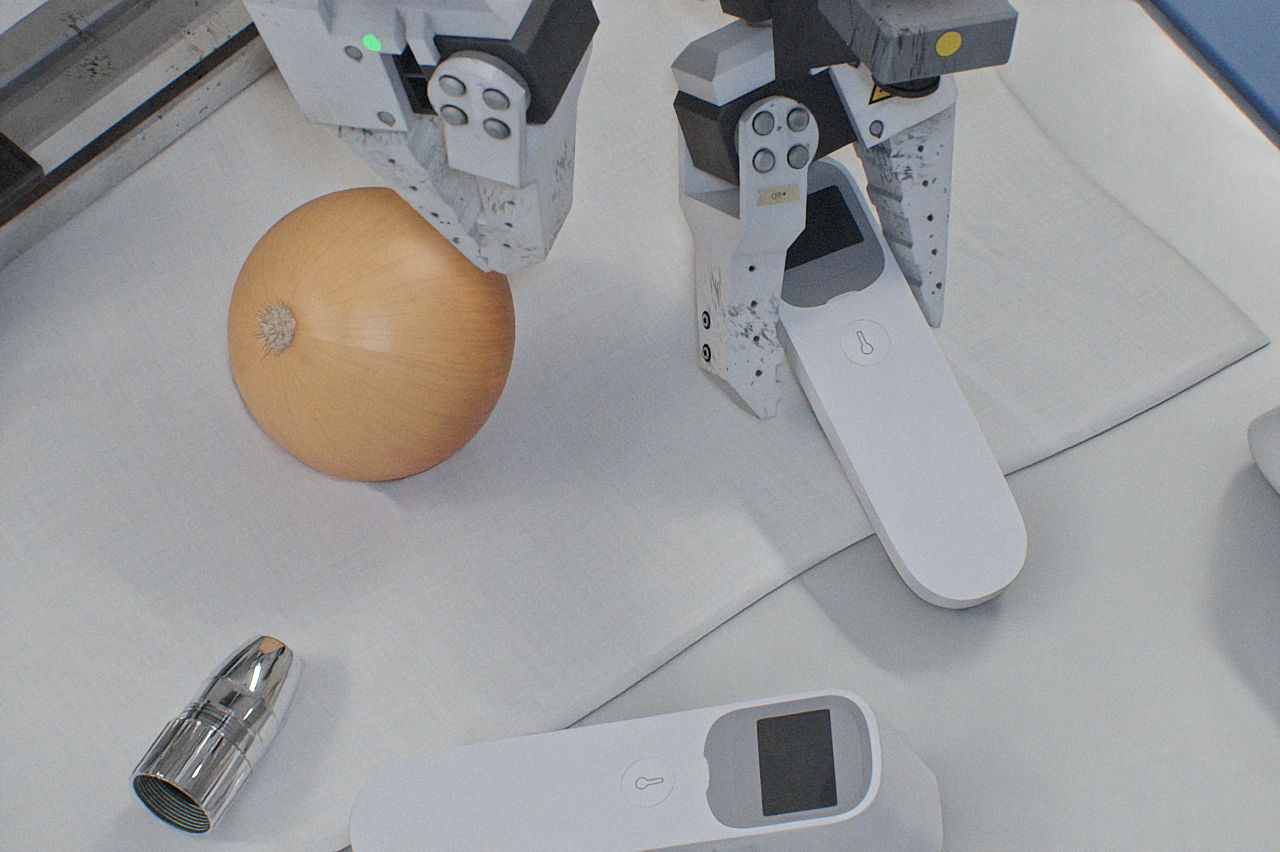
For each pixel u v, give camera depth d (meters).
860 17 0.760
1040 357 0.899
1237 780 0.825
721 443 0.885
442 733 0.836
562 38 0.682
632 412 0.892
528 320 0.910
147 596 0.862
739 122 0.823
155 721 0.840
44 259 0.926
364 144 0.723
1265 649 0.846
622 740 0.796
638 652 0.848
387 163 0.727
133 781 0.812
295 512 0.876
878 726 0.782
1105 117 0.948
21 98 0.917
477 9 0.664
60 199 0.923
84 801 0.828
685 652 0.850
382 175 0.732
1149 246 0.919
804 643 0.850
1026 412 0.888
